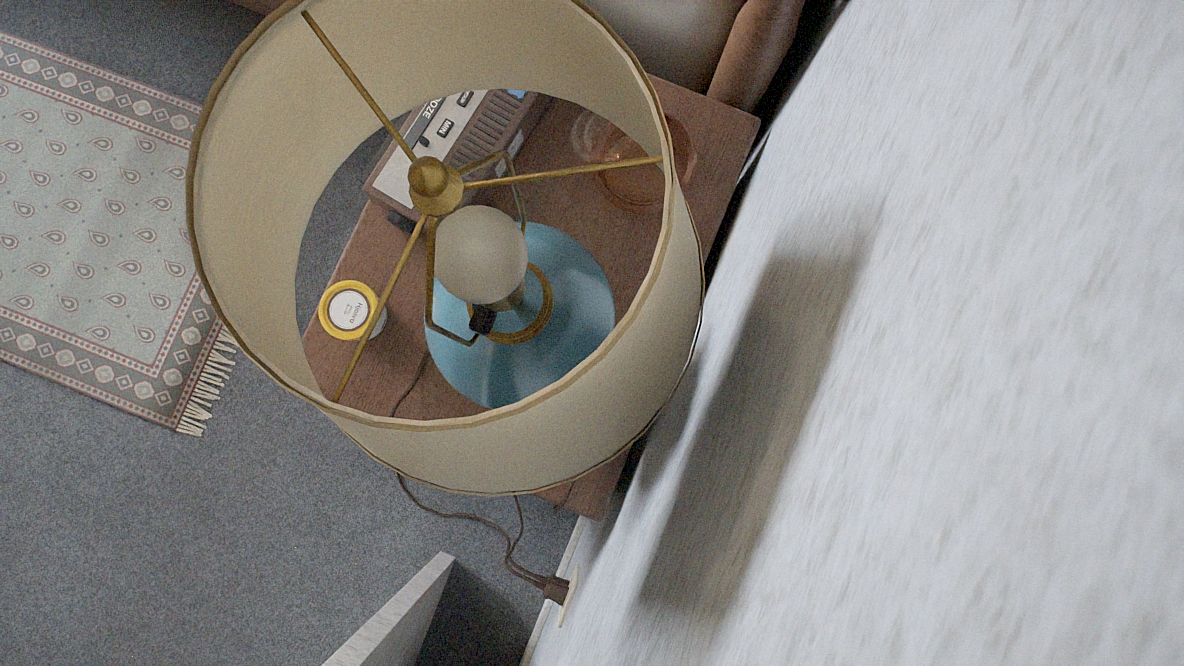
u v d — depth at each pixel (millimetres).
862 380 234
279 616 1389
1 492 1425
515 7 332
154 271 1479
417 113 799
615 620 531
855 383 239
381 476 1427
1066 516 118
